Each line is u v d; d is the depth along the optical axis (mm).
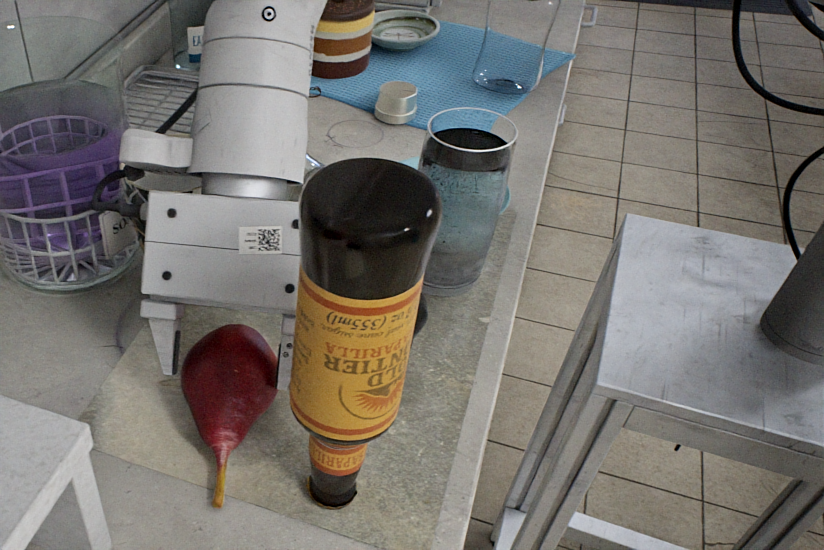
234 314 620
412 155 777
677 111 2496
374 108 844
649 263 863
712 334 779
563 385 1100
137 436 536
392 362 371
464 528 473
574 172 2281
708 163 2276
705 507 1460
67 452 374
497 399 1677
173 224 474
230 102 448
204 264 473
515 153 769
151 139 454
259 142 447
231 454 521
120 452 527
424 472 502
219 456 498
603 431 779
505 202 675
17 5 716
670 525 1437
